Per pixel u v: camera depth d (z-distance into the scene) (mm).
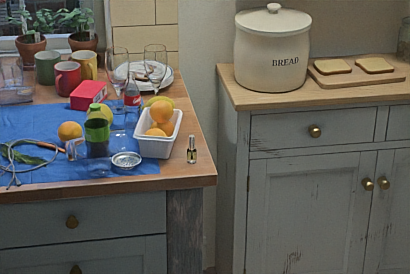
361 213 2791
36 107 2465
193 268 2320
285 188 2694
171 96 2551
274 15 2530
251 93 2555
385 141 2667
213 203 3055
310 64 2722
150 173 2117
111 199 2138
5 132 2315
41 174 2107
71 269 2195
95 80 2628
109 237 2195
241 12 2594
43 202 2106
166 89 2598
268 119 2546
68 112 2437
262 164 2623
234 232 2733
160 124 2245
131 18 2640
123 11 2624
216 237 3104
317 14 2760
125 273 2263
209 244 3143
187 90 2808
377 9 2791
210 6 2676
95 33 2764
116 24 2641
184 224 2241
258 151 2597
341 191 2741
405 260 2937
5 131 2321
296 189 2704
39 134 2307
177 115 2291
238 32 2536
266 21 2493
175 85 2627
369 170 2710
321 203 2750
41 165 2133
